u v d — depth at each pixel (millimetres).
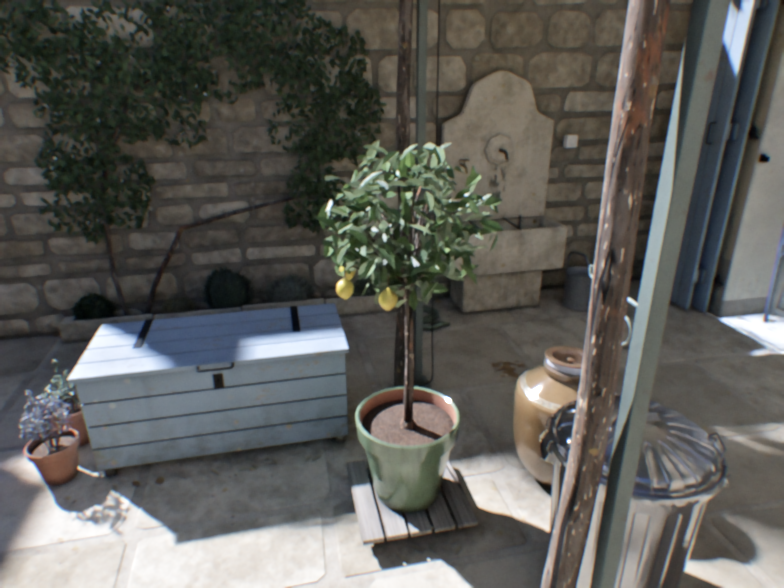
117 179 3392
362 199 1693
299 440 2581
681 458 1561
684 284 3979
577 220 4284
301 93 3425
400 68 2453
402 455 1946
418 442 2032
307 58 3462
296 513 2245
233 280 3772
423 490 2078
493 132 3804
